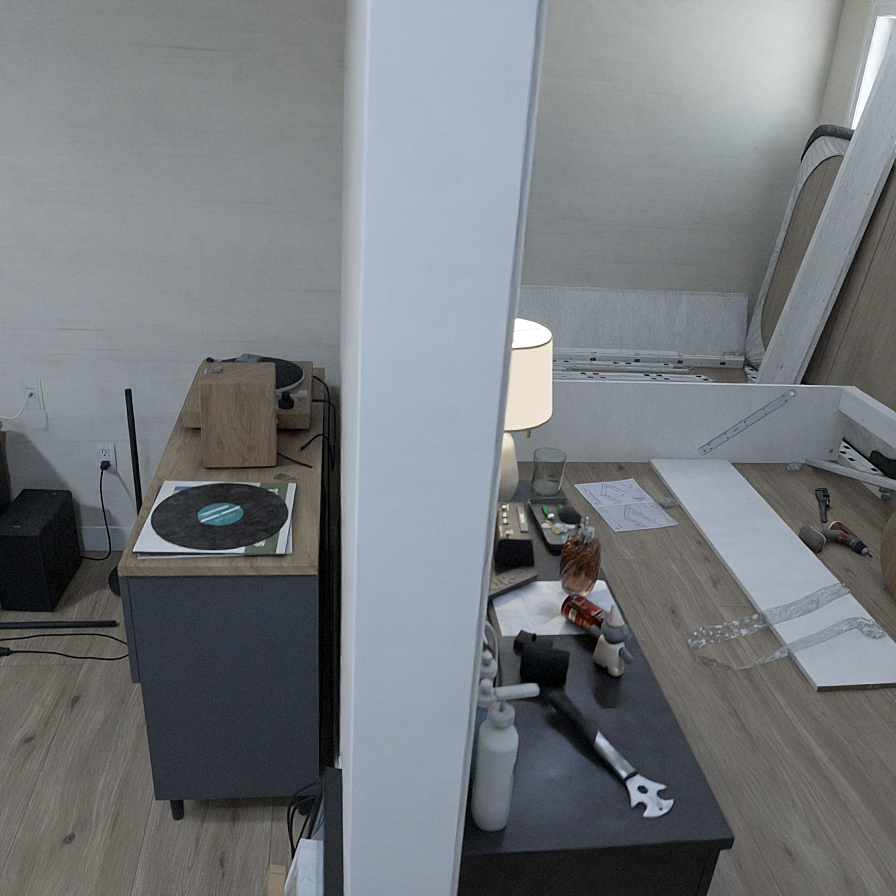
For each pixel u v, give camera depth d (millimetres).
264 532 1860
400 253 676
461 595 826
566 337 5561
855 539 3505
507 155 653
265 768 2030
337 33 2522
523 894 1178
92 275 2742
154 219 2690
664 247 5532
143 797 2164
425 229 671
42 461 2997
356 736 888
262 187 2687
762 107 5216
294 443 2300
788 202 5496
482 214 671
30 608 2788
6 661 2584
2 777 2185
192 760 1993
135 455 2804
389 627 832
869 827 2220
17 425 2929
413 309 697
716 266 5629
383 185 652
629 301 5601
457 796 943
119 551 3168
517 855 1130
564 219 5378
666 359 5454
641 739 1330
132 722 2396
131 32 2456
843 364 4519
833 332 4633
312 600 1837
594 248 5482
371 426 738
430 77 623
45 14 2409
